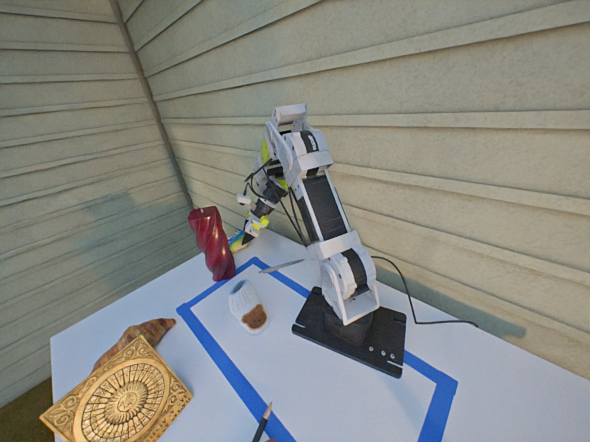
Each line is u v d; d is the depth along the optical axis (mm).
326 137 564
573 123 286
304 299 520
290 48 526
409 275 571
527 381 343
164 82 1070
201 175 1254
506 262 410
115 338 480
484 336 407
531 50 288
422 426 310
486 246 415
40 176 1035
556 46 274
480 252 426
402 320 441
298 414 336
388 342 405
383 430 311
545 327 411
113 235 1303
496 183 371
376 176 508
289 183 426
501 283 430
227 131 871
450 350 392
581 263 341
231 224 1259
